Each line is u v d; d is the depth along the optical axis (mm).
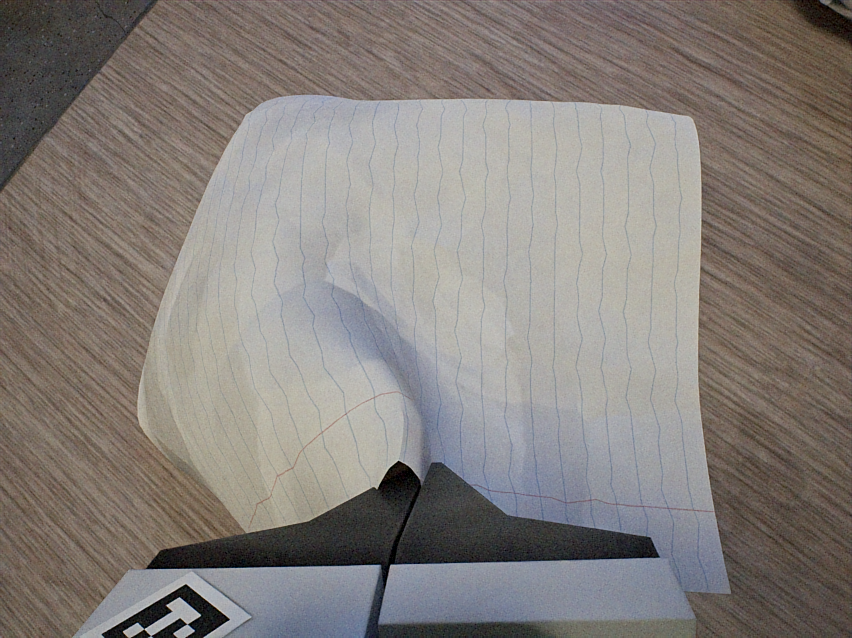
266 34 301
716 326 241
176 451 240
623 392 192
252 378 164
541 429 185
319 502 143
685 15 268
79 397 280
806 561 221
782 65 257
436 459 159
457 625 72
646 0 272
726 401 235
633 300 200
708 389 237
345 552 91
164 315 229
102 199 298
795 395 232
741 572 223
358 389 143
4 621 266
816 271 239
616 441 185
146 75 308
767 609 220
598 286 201
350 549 92
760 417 232
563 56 273
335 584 81
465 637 72
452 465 165
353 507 113
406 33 289
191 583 83
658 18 270
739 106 256
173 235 288
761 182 249
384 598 77
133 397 276
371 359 148
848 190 243
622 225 200
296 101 254
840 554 219
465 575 80
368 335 159
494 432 180
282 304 166
